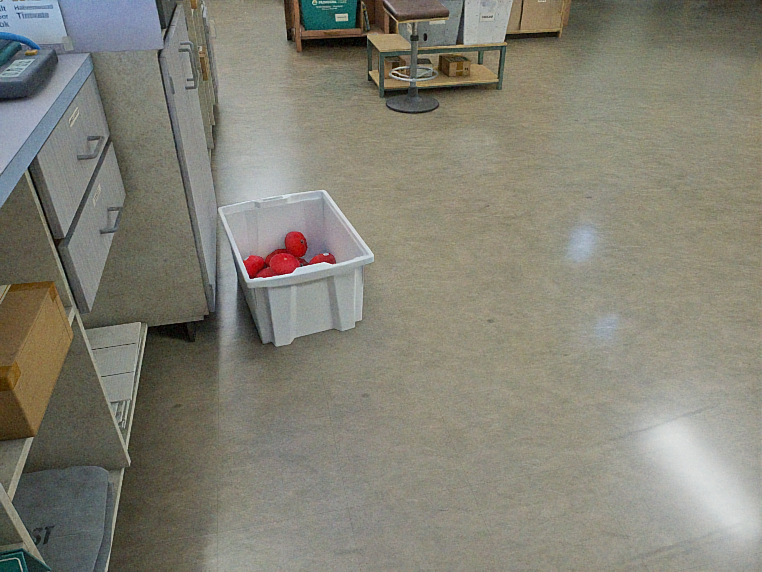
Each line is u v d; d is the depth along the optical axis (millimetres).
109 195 1450
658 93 4137
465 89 4219
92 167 1331
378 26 5350
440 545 1357
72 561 1147
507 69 4647
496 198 2804
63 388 1252
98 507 1246
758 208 2717
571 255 2385
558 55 5002
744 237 2501
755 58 4913
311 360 1873
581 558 1331
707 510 1431
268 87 4264
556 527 1394
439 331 1991
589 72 4574
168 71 1490
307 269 1791
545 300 2134
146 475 1516
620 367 1845
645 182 2947
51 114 1096
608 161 3162
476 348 1919
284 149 3306
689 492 1472
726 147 3322
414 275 2268
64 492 1274
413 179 2980
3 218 1031
